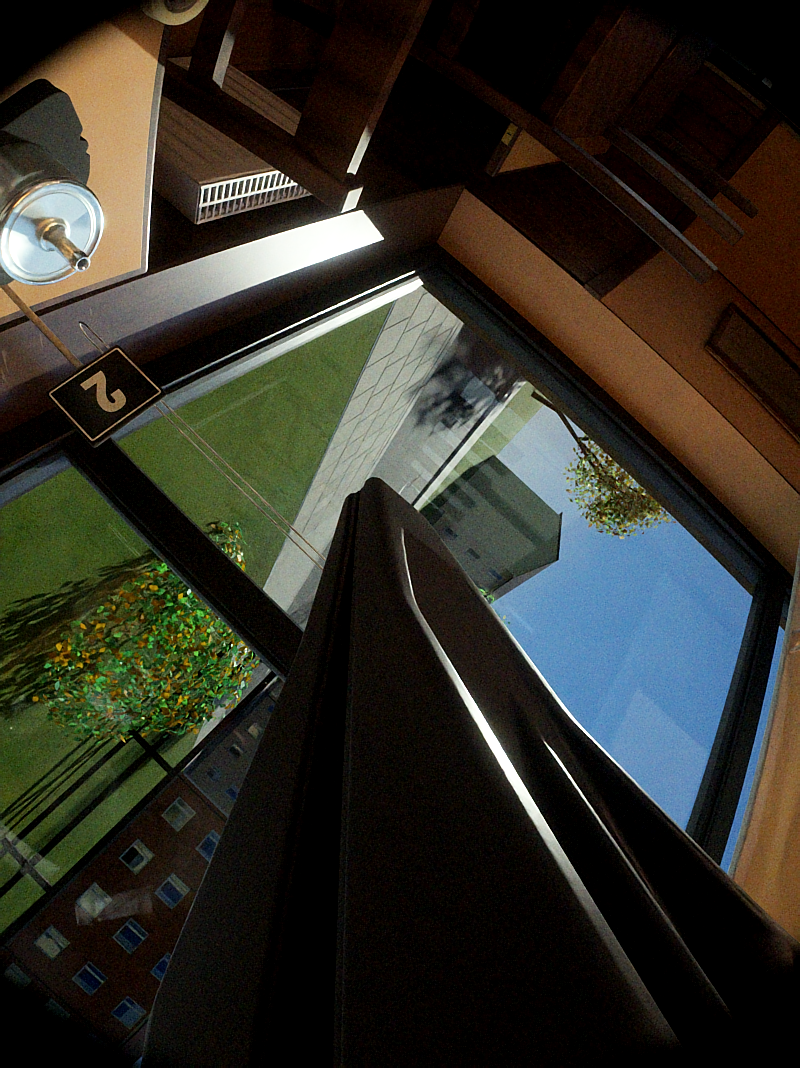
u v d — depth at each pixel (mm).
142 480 768
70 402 349
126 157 405
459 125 1006
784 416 1354
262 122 499
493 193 1332
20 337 616
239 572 760
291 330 1051
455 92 1675
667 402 1287
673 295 1495
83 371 358
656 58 918
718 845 853
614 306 1283
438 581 68
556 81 802
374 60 411
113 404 356
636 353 1263
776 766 718
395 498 76
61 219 212
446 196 1231
